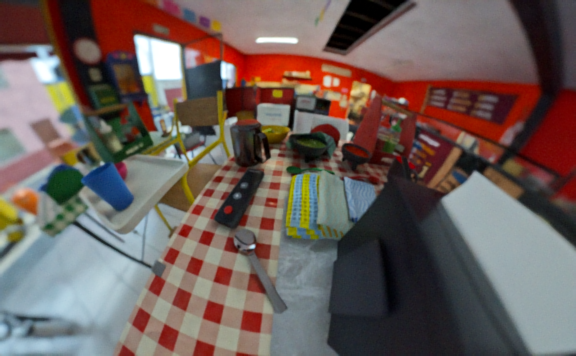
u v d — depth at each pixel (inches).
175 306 2.60
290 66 150.04
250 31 71.39
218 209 7.43
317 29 65.25
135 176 7.83
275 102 96.26
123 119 10.36
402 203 2.64
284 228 7.62
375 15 37.08
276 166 13.52
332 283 4.49
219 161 63.80
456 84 45.34
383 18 36.78
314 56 137.38
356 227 5.19
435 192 2.97
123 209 4.68
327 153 17.64
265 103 96.95
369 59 98.89
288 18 53.47
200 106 15.81
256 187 9.93
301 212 7.83
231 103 96.33
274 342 2.45
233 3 33.28
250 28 66.11
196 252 5.22
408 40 40.05
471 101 36.12
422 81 85.33
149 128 46.95
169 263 4.12
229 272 4.86
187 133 41.91
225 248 5.92
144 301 2.05
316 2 34.54
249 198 8.77
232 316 3.12
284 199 9.72
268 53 136.86
